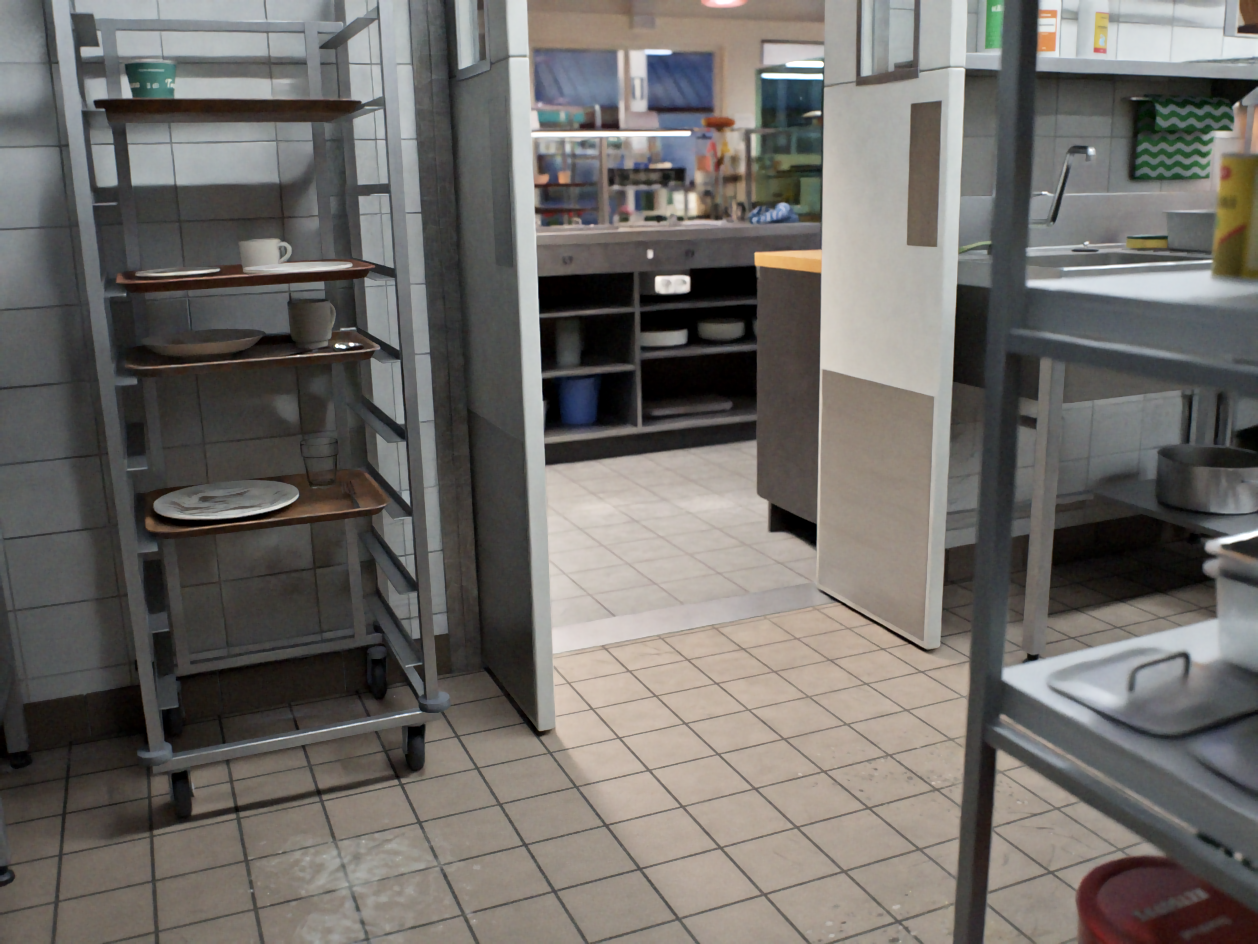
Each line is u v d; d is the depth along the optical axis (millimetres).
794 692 2562
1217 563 1207
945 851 1938
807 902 1811
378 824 2064
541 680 2352
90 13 1720
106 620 2379
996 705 1181
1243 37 3241
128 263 2173
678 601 3137
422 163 2418
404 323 2001
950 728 2374
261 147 2299
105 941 1743
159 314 2292
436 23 2366
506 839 2008
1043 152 3051
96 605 2365
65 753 2345
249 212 2317
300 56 2289
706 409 5022
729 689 2586
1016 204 1054
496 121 2154
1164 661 1130
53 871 1929
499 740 2371
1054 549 3366
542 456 2246
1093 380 2570
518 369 2210
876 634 2876
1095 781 1056
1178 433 3476
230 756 2046
